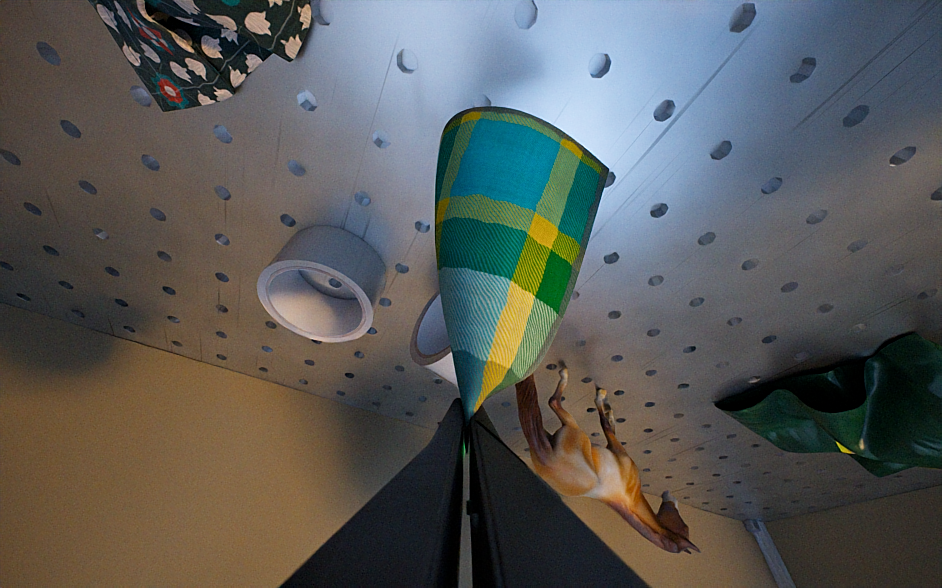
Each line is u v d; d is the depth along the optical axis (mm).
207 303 356
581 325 340
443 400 456
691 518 637
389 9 184
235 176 257
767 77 193
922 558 512
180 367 417
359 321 297
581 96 206
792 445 440
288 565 346
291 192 263
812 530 627
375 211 269
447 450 72
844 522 595
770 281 288
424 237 282
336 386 450
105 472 330
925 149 212
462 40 191
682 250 274
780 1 172
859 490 557
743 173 230
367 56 200
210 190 266
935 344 322
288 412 439
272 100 219
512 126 139
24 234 310
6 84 224
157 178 262
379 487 431
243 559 334
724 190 239
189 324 383
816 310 306
